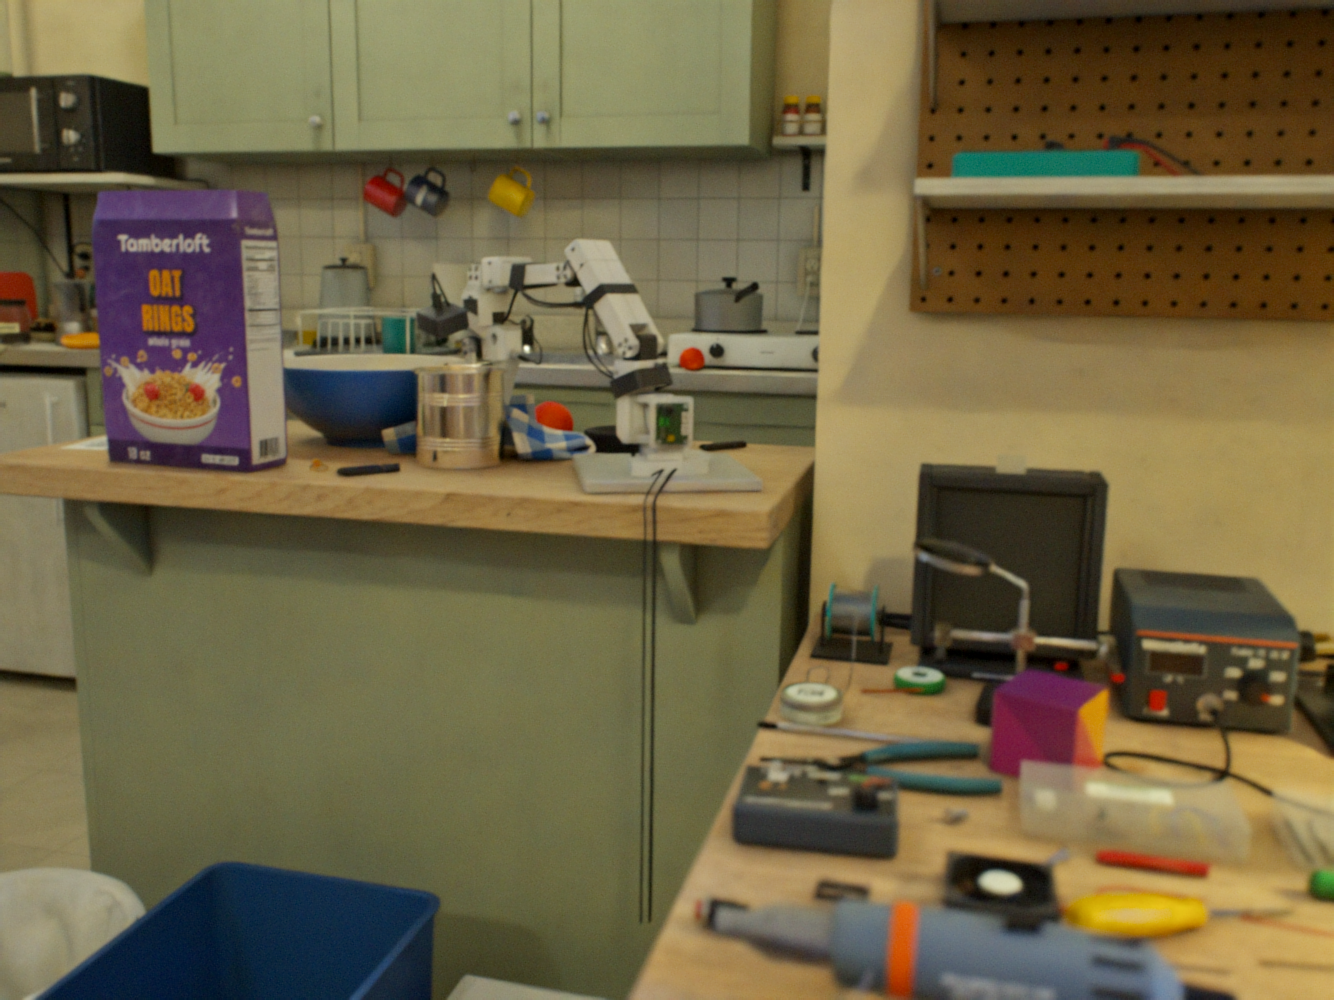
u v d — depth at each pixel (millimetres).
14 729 2875
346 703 1351
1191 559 1150
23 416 3019
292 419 2851
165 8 3063
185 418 1257
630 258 3186
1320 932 631
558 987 1342
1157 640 910
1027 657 1036
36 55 3548
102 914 1268
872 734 882
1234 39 1047
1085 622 1002
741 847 718
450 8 2879
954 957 522
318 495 1201
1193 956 609
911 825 749
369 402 1358
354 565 1319
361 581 1320
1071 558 1001
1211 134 1064
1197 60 1058
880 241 1175
